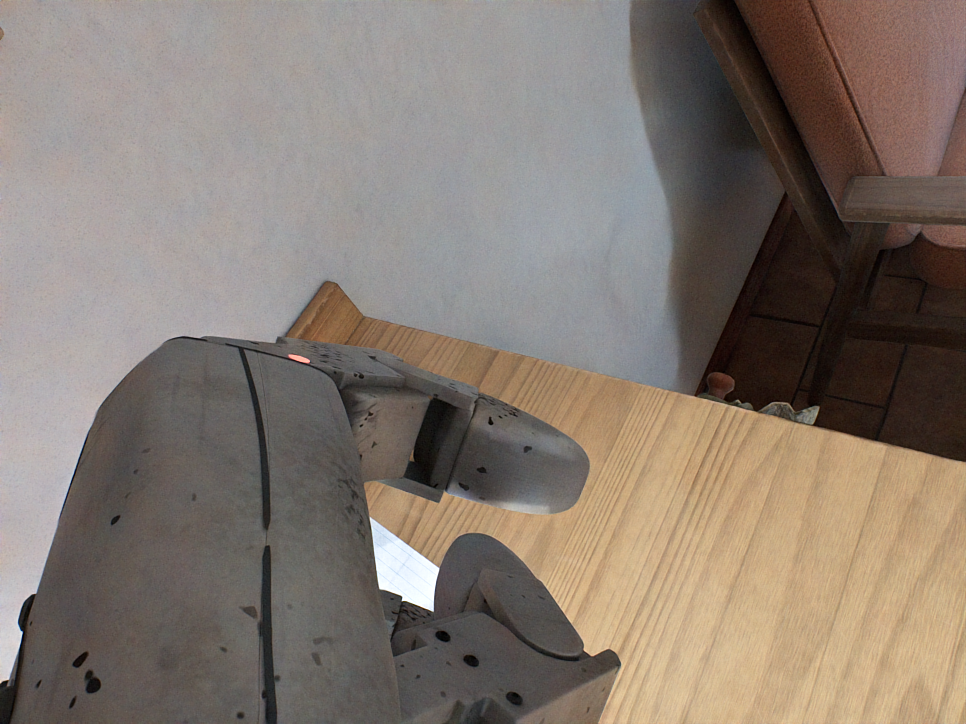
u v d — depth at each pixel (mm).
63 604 74
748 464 410
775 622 358
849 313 1084
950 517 355
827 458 394
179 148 473
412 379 165
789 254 1567
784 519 385
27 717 68
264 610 76
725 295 1403
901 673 327
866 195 906
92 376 458
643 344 1136
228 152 502
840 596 354
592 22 835
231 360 115
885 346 1361
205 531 79
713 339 1399
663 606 383
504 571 152
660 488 422
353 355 163
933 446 1226
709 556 388
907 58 935
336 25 552
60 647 71
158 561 75
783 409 568
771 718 336
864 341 1383
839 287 1056
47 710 67
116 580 73
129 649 69
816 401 1322
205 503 82
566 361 948
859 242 958
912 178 891
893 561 354
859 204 902
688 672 360
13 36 389
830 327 1132
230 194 509
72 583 76
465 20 665
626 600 392
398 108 620
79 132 424
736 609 368
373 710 75
